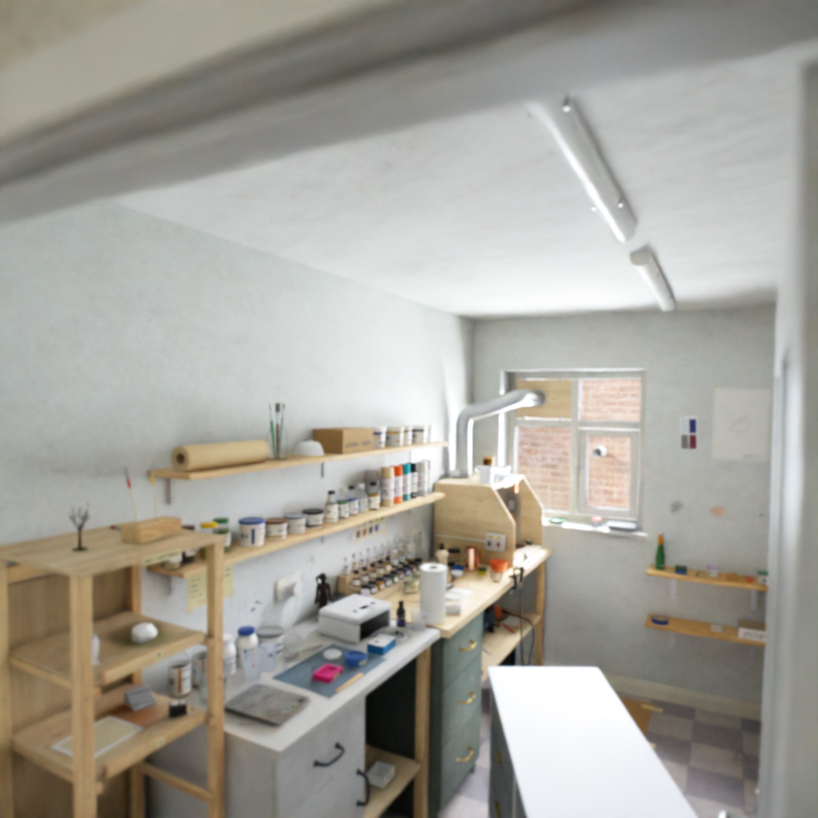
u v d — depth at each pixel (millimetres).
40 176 460
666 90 1072
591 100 1117
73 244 1633
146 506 1864
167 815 1809
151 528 1538
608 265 2462
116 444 1767
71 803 1619
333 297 2724
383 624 2492
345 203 1739
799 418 293
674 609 3625
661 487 3658
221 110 363
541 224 1914
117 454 1771
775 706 689
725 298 3154
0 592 1428
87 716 1274
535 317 4004
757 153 1329
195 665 1912
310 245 2221
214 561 1599
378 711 2647
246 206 1775
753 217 1786
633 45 270
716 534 3515
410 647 2293
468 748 2742
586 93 1091
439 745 2509
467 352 4121
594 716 2124
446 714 2539
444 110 361
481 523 3497
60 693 1593
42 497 1573
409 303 3367
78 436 1660
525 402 3829
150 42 337
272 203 1745
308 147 417
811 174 289
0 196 487
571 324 3908
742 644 3450
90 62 364
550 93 338
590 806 1636
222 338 2133
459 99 347
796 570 294
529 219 1864
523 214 1815
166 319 1917
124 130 390
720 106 1123
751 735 3243
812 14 242
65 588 1605
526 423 4231
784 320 565
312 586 2629
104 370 1727
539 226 1936
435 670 2513
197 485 2045
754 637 3259
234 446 1995
